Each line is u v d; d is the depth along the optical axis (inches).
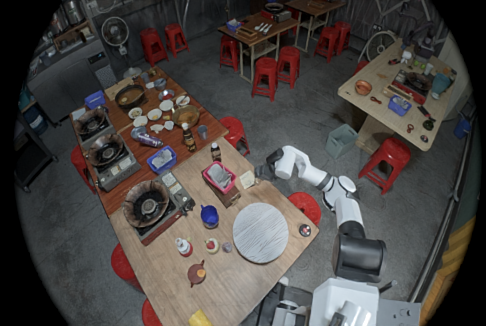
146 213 45.78
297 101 117.76
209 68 138.23
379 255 22.35
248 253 41.01
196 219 48.64
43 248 71.13
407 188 85.25
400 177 88.49
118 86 76.65
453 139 101.17
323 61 142.13
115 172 52.92
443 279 54.50
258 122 108.72
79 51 95.76
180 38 152.12
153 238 44.99
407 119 67.46
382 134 85.90
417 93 70.44
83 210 81.45
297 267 69.46
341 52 149.95
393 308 18.71
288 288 60.08
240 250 41.36
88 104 70.08
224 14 174.51
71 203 83.17
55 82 94.59
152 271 42.09
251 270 42.30
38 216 78.99
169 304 38.60
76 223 78.11
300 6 127.57
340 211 29.53
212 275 41.80
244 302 38.94
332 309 20.32
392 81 80.06
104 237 75.27
